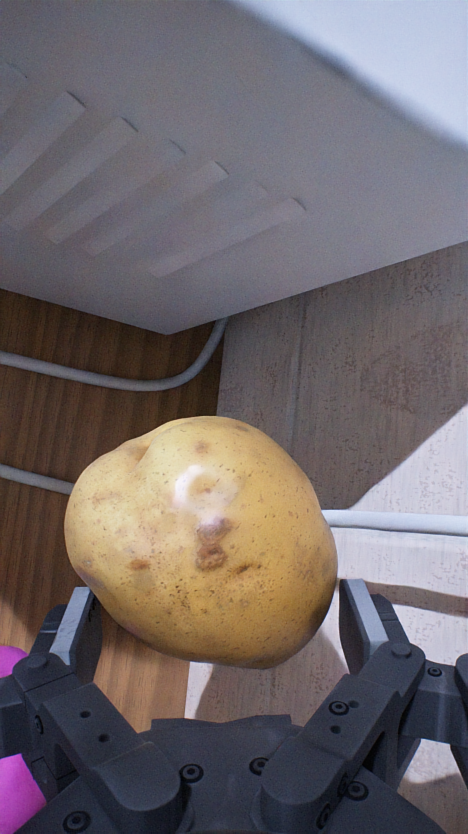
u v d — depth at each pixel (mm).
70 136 206
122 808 120
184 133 198
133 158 215
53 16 156
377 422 335
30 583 371
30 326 382
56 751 150
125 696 399
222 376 451
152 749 133
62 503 385
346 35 166
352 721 143
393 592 309
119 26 157
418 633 295
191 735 148
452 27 192
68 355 394
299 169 211
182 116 190
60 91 184
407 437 319
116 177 228
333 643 332
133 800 121
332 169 209
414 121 183
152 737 148
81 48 166
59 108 190
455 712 167
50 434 384
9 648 334
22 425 375
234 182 223
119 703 396
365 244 260
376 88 173
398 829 124
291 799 120
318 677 336
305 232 255
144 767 128
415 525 245
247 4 149
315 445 368
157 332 412
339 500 346
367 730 140
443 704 167
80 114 189
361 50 168
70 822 126
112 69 173
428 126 185
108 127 198
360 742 137
